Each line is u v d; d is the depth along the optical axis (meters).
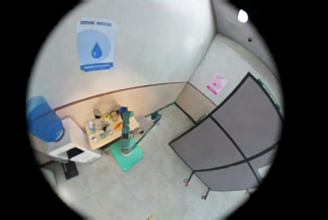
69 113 0.490
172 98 2.519
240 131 0.481
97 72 0.497
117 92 0.825
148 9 0.307
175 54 0.970
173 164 1.387
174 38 0.711
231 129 0.561
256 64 0.648
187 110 2.735
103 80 0.593
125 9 0.240
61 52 0.184
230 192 0.850
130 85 0.893
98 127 0.713
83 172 0.695
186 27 0.633
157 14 0.375
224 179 0.654
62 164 0.543
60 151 0.295
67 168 0.562
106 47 0.400
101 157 1.027
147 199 0.765
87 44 0.288
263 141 0.255
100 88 0.625
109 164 1.006
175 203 0.766
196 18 0.543
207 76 1.805
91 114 0.736
